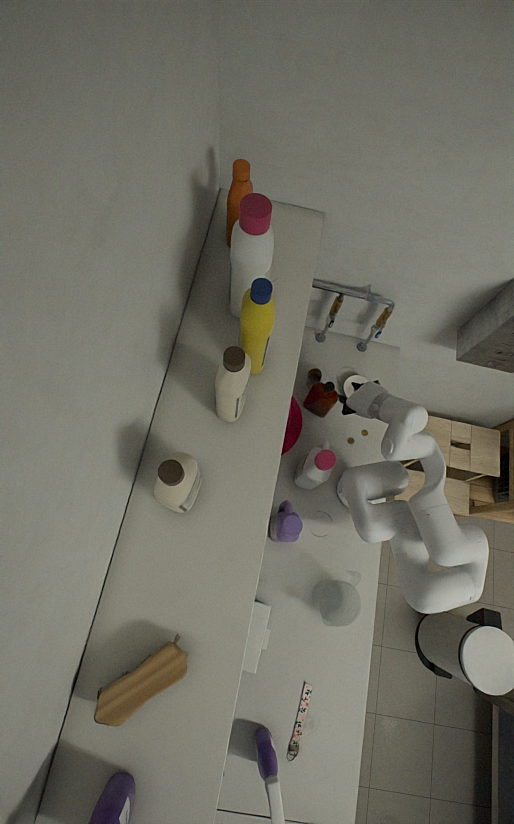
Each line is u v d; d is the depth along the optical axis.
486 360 1.284
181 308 0.854
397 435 0.973
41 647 0.490
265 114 0.803
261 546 0.751
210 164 0.837
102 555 0.663
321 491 1.327
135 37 0.399
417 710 1.976
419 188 0.893
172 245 0.685
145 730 0.648
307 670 1.169
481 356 1.268
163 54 0.476
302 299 0.919
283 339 0.883
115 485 0.652
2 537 0.352
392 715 1.957
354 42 0.666
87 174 0.364
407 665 2.030
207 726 0.660
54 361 0.376
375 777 1.875
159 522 0.743
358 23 0.642
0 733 0.429
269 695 1.139
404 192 0.909
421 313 1.309
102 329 0.470
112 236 0.443
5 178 0.264
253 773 1.082
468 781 1.913
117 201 0.437
